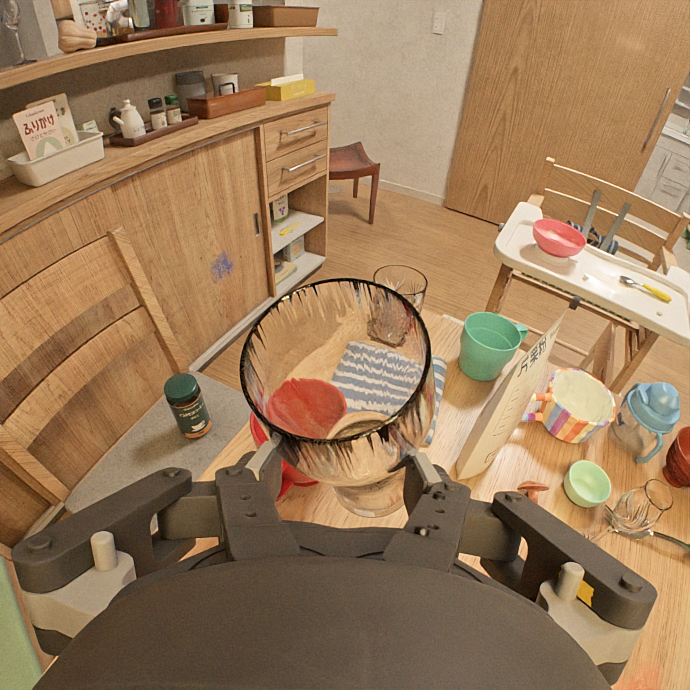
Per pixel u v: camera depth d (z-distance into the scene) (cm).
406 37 181.7
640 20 122.6
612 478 48.0
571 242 78.7
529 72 166.5
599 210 104.2
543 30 147.2
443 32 171.7
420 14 168.5
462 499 11.3
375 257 204.1
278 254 186.3
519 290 197.6
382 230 224.4
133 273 67.9
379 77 207.1
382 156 248.8
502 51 164.3
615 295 73.8
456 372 57.0
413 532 7.9
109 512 8.4
